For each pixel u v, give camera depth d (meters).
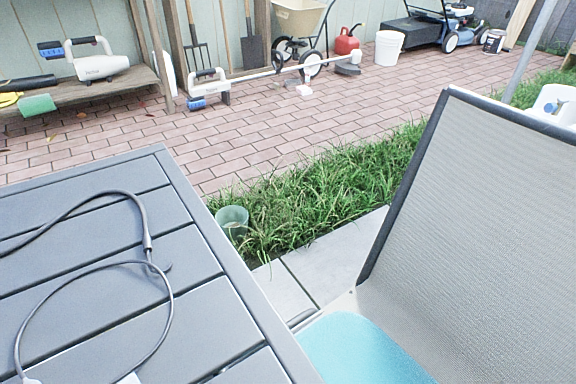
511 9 3.563
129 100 2.432
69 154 1.897
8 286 0.408
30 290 0.404
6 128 2.113
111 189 0.537
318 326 0.638
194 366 0.340
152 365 0.340
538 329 0.510
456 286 0.598
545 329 0.503
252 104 2.405
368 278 0.744
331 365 0.576
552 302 0.490
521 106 2.312
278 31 2.922
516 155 0.488
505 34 3.217
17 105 1.848
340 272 1.308
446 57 3.250
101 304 0.391
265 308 0.389
